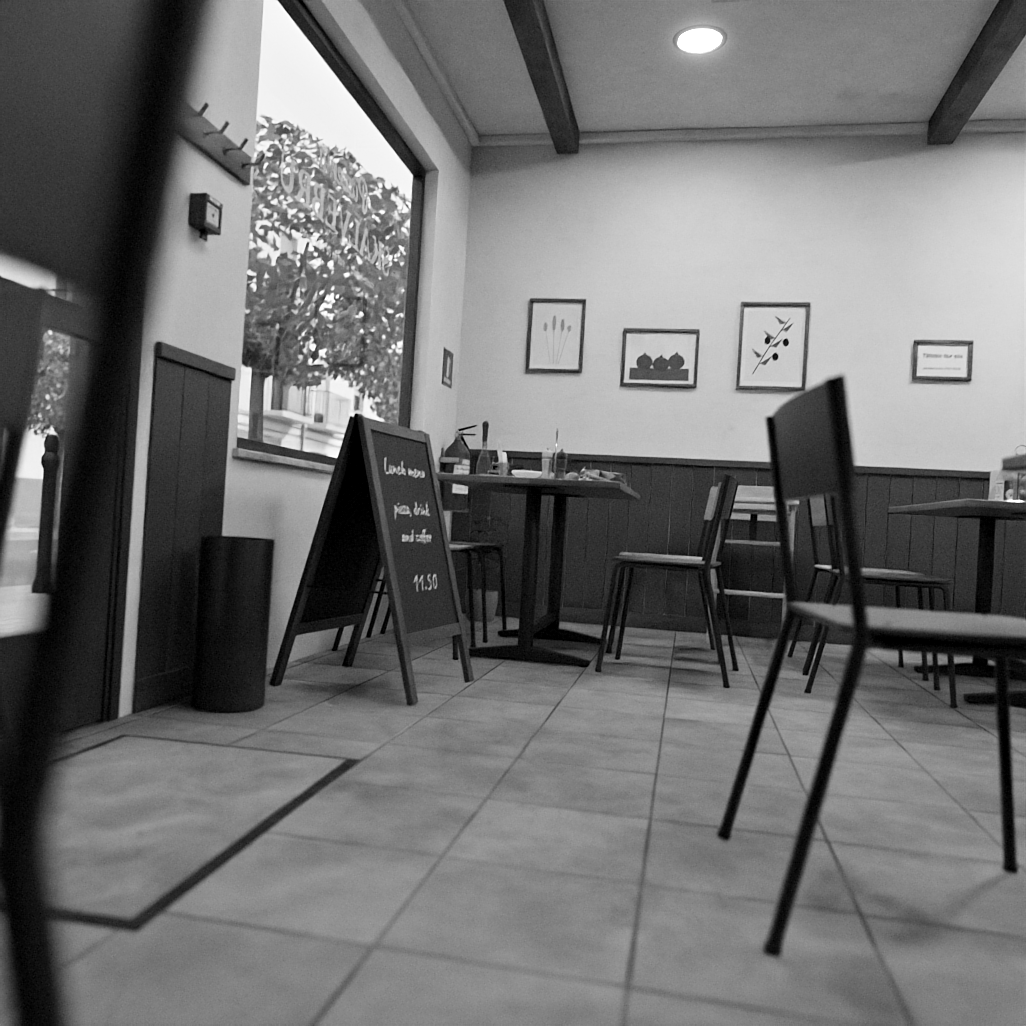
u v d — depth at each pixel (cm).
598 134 526.7
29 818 33.0
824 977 117.4
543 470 402.9
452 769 204.0
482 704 277.9
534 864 150.2
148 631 243.1
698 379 517.0
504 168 542.9
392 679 311.0
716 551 499.8
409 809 174.4
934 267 492.8
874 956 124.2
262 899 130.6
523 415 537.1
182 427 253.4
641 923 130.2
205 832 154.4
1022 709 327.0
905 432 493.9
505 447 538.9
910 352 494.3
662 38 423.3
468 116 517.2
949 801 202.3
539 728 250.6
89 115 29.4
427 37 434.9
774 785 206.8
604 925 128.7
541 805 182.2
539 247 537.4
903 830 179.9
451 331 525.1
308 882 137.4
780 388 506.0
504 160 543.0
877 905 141.7
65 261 29.8
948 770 230.7
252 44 281.8
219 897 130.4
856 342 500.1
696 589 513.6
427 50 437.9
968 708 322.2
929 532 489.3
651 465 520.3
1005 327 484.9
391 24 400.4
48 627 32.5
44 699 32.6
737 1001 110.0
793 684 352.0
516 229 540.5
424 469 315.5
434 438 503.2
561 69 454.3
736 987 113.4
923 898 145.7
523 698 291.2
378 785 189.1
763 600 506.1
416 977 111.1
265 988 106.5
